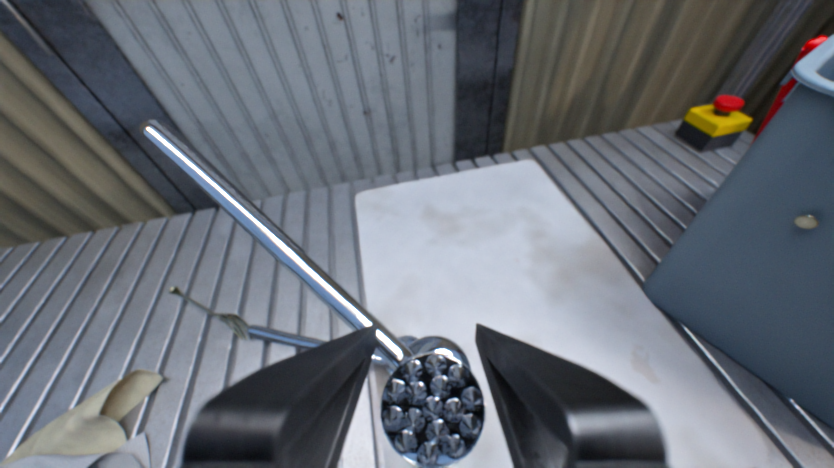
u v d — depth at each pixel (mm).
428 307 374
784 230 222
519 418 100
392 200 510
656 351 325
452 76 669
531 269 403
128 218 730
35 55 483
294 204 522
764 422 282
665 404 292
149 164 648
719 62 800
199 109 604
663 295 343
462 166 569
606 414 63
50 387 340
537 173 538
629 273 395
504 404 104
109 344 375
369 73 626
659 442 61
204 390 326
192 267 441
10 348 373
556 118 810
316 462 88
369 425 296
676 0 661
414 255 429
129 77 532
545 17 628
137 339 371
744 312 279
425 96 688
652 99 844
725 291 283
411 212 488
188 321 383
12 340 378
